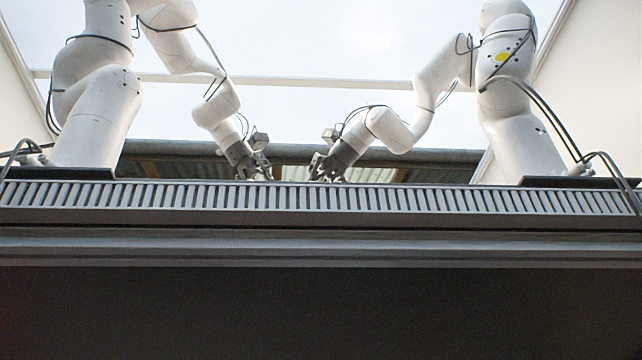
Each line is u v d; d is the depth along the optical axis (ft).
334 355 3.160
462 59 3.681
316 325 2.763
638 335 3.061
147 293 2.380
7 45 4.755
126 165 11.383
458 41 3.668
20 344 2.834
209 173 11.859
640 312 2.774
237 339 2.887
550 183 2.157
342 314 2.656
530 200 1.921
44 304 2.436
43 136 5.580
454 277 2.358
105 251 1.799
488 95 2.737
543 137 2.531
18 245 1.762
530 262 1.977
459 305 2.615
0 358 2.999
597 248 1.931
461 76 3.818
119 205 1.767
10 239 1.777
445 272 2.315
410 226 1.893
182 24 3.532
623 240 2.010
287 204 1.823
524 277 2.383
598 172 4.228
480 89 2.708
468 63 3.717
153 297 2.417
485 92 2.737
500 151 2.641
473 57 3.705
